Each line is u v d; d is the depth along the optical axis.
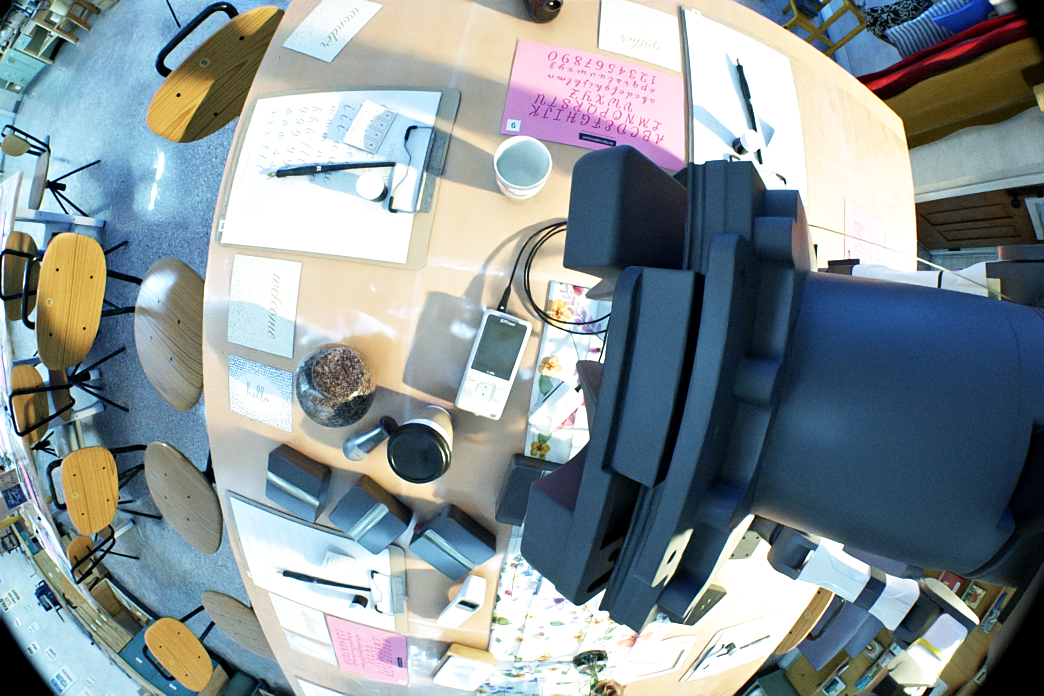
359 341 0.408
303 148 0.380
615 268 0.050
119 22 0.860
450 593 0.443
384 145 0.385
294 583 0.430
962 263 0.962
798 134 0.399
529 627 0.453
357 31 0.371
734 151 0.399
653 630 0.466
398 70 0.382
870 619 0.742
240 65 0.436
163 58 0.308
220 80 0.434
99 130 0.979
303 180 0.384
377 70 0.380
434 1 0.372
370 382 0.368
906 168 0.415
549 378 0.417
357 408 0.349
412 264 0.400
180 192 1.078
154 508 1.193
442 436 0.323
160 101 0.356
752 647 0.493
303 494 0.390
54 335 0.344
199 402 1.157
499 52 0.384
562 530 0.052
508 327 0.382
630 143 0.399
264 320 0.399
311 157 0.382
